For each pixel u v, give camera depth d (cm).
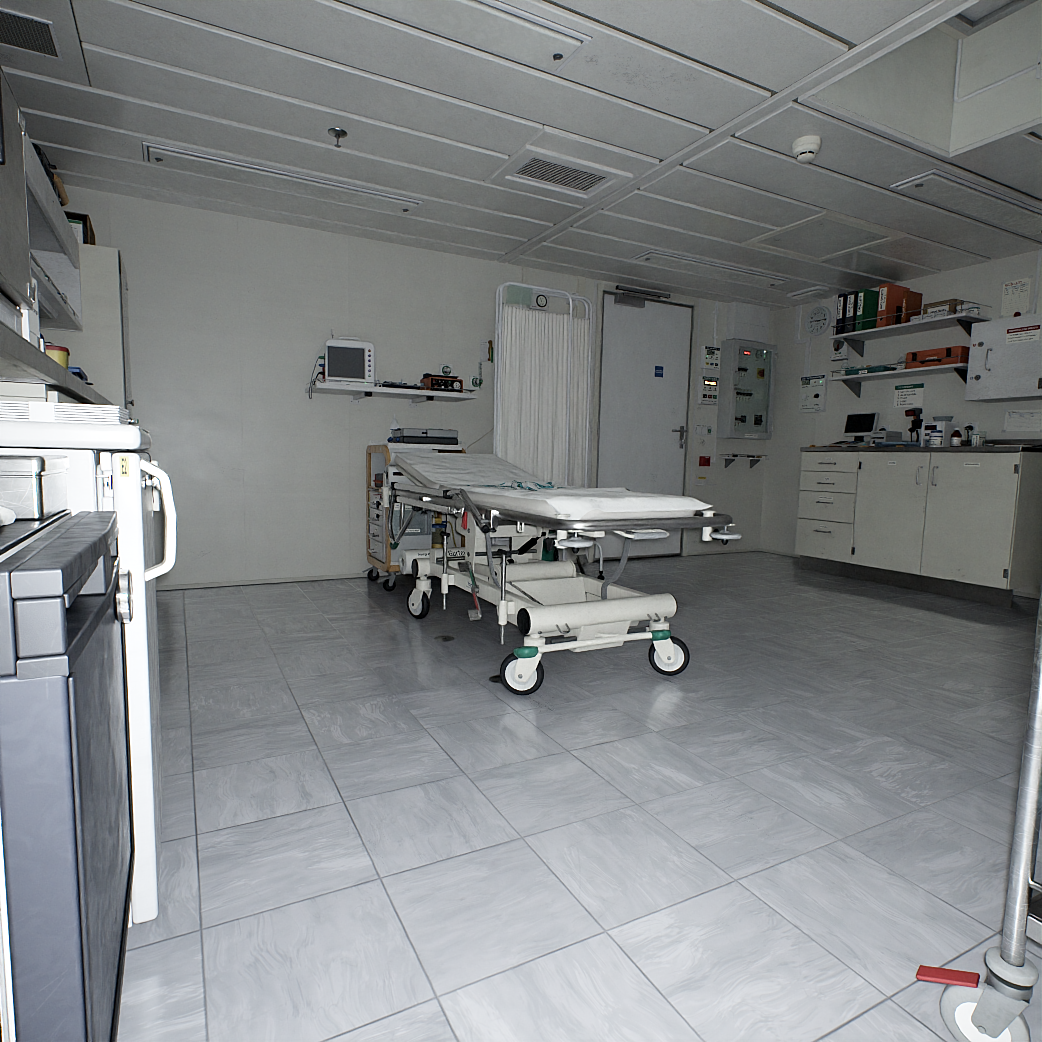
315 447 399.2
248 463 382.4
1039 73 246.2
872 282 470.9
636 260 425.2
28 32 208.1
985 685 238.7
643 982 99.4
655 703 213.7
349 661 249.9
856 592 408.0
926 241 383.8
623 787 158.4
